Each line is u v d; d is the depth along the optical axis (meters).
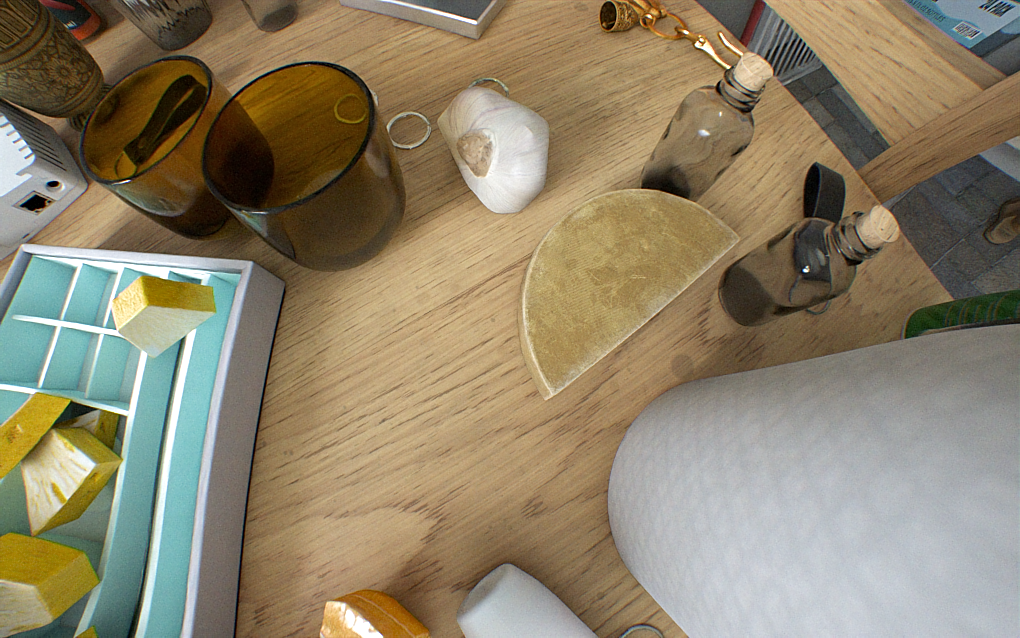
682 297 0.213
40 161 0.200
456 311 0.210
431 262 0.217
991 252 1.046
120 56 0.272
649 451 0.155
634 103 0.249
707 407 0.135
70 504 0.142
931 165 0.208
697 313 0.210
